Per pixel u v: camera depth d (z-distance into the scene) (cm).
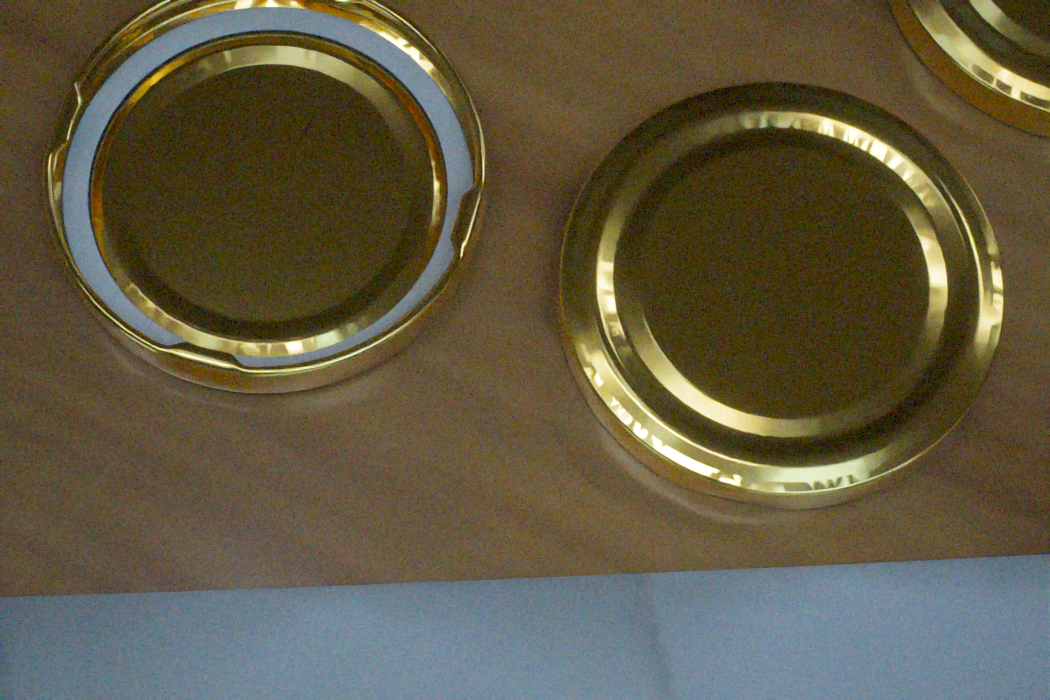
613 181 40.7
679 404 39.5
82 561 39.3
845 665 39.1
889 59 42.6
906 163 40.9
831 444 39.3
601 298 40.0
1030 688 39.1
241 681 38.7
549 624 39.2
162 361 39.7
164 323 40.6
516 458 40.1
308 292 40.9
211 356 39.5
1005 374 40.8
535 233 41.4
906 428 39.4
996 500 40.1
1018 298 41.3
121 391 40.3
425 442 40.2
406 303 40.8
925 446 39.4
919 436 39.4
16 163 41.5
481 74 42.3
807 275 40.2
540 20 42.7
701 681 38.9
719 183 40.7
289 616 39.1
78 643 38.9
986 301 40.2
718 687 38.9
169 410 40.2
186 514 39.6
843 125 41.1
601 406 39.6
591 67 42.4
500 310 40.9
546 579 39.4
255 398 40.3
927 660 39.2
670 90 42.3
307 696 38.7
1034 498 40.1
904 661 39.1
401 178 41.6
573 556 39.6
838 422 39.5
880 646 39.2
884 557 39.7
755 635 39.2
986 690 39.0
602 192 40.6
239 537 39.5
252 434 40.1
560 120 42.1
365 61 42.2
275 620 39.1
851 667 39.1
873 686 39.0
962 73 41.7
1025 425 40.5
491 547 39.6
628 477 40.1
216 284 40.9
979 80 41.6
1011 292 41.3
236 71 42.1
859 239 40.5
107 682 38.7
